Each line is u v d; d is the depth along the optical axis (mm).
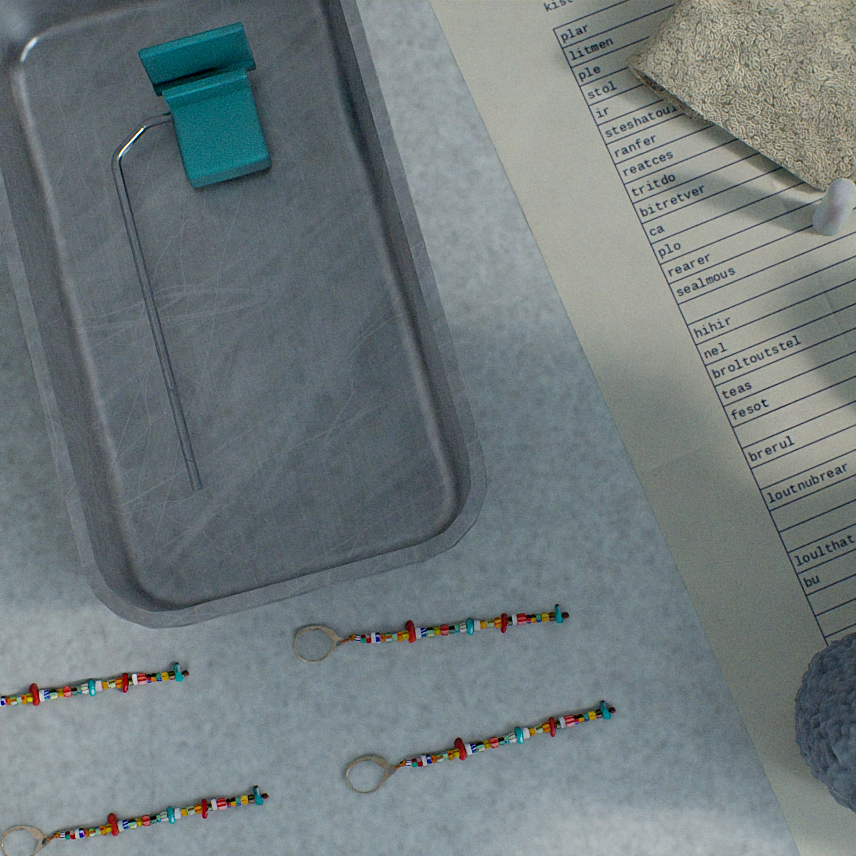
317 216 666
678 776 636
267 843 637
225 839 637
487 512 651
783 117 654
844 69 647
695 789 635
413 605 647
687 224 663
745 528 647
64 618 649
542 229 665
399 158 629
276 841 637
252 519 652
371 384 657
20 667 647
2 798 641
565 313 660
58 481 656
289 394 657
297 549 650
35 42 678
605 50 674
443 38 676
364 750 640
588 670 642
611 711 638
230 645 647
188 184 669
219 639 647
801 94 651
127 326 663
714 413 653
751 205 664
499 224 666
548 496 651
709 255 662
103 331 663
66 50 678
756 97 654
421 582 648
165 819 636
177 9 679
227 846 637
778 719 638
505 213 666
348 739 641
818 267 660
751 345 657
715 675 641
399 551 610
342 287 662
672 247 662
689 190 665
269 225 666
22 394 661
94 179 671
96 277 665
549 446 654
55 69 677
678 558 647
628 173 667
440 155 670
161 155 671
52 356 630
